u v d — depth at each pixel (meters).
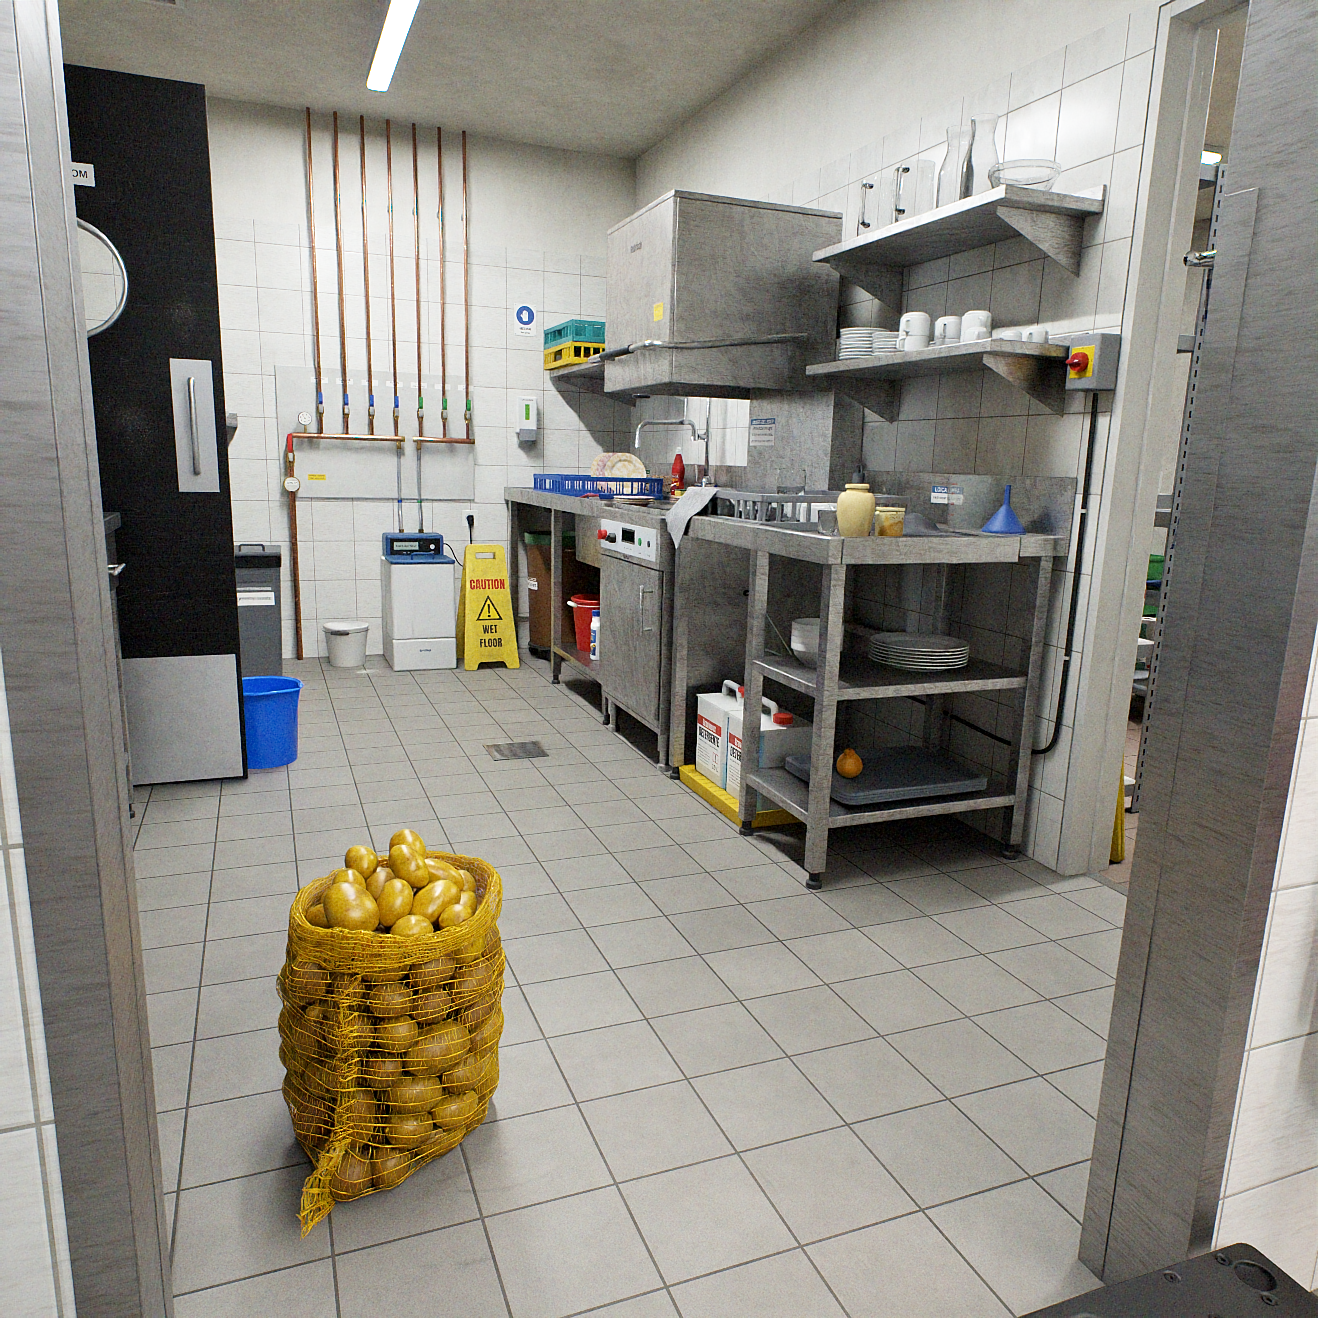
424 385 5.061
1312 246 0.987
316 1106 1.455
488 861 2.627
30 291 0.574
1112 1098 1.286
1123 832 2.727
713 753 3.186
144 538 2.944
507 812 2.991
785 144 3.794
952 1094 1.706
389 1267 1.309
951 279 2.940
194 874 2.493
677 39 3.724
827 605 2.360
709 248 3.077
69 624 0.616
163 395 2.886
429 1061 1.417
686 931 2.268
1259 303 1.044
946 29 2.903
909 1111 1.658
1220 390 1.089
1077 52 2.456
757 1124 1.614
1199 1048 1.158
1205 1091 1.154
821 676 2.402
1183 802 1.163
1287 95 1.004
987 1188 1.485
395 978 1.403
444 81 4.213
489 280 5.086
